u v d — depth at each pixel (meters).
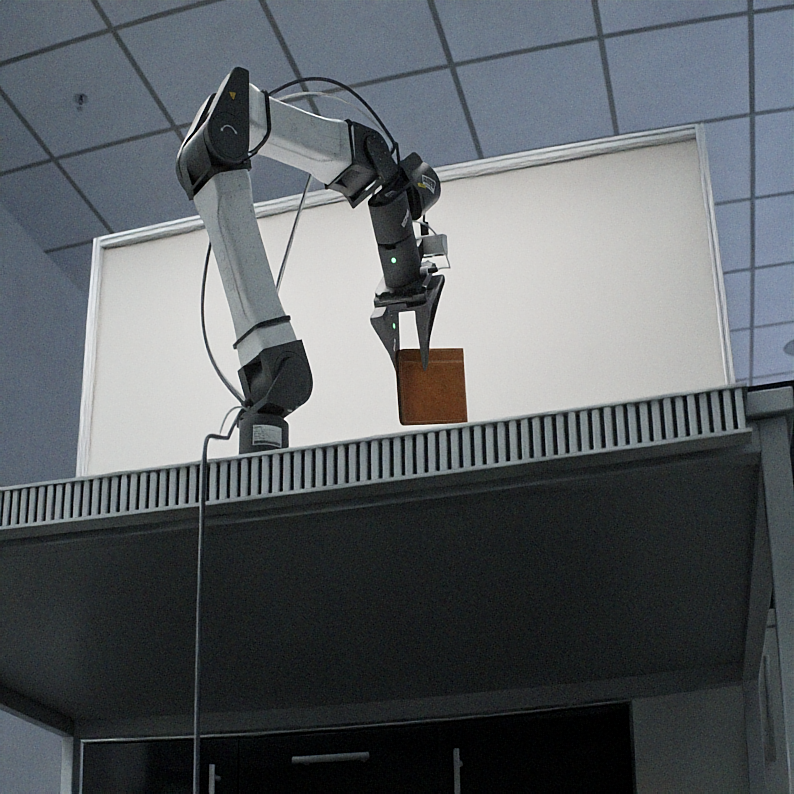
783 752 2.179
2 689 2.175
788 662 1.130
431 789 2.416
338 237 2.667
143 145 5.019
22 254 5.485
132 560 1.549
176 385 2.662
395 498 1.292
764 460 1.198
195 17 4.364
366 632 1.858
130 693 2.215
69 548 1.405
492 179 2.609
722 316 2.359
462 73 4.688
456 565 1.587
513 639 1.917
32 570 1.585
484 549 1.535
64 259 5.761
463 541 1.507
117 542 1.387
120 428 2.667
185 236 2.779
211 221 1.505
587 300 2.464
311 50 4.551
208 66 4.606
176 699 2.256
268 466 1.300
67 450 5.753
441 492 1.281
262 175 5.240
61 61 4.527
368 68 4.652
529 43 4.539
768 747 2.191
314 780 2.487
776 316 6.402
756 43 4.516
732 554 1.589
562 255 2.510
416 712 2.255
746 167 5.229
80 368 5.963
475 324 2.514
